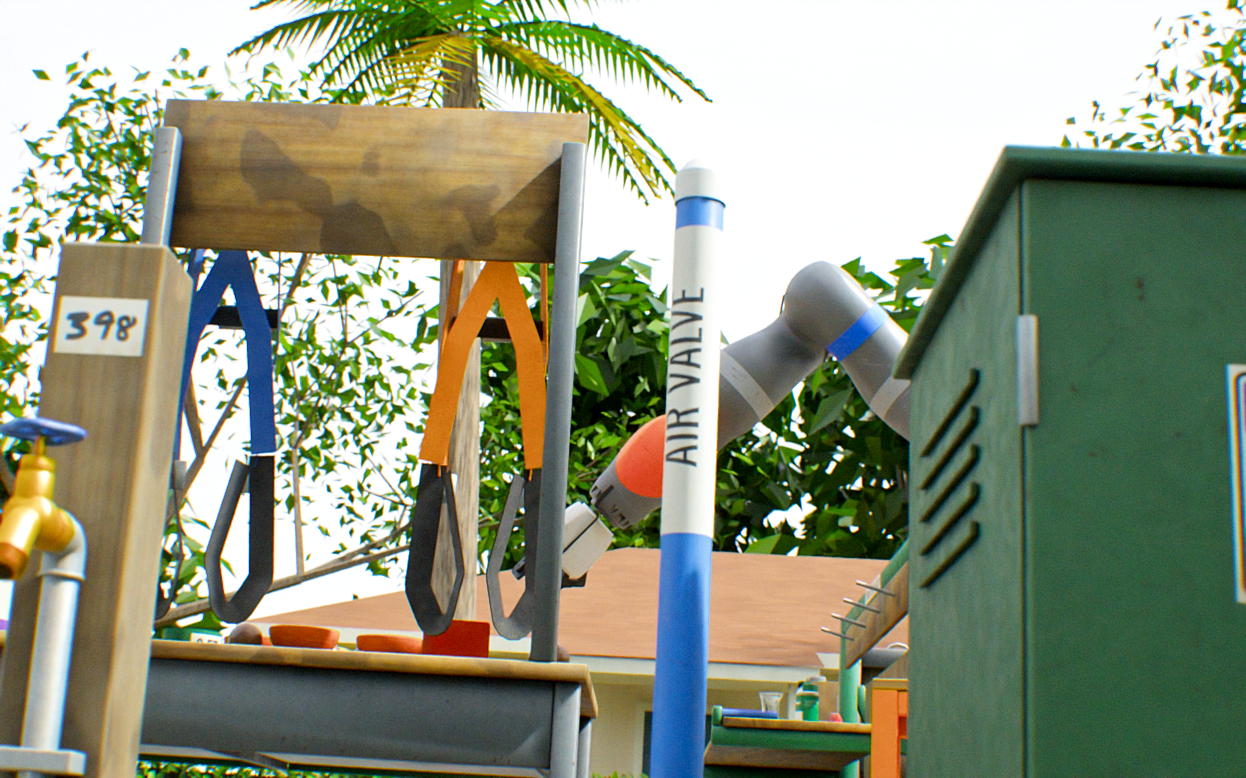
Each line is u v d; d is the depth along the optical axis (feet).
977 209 3.991
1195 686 3.441
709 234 5.573
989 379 4.009
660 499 9.756
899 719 9.863
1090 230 3.699
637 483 9.686
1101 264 3.678
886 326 9.617
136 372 4.403
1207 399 3.595
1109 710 3.432
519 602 9.309
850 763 15.299
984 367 4.078
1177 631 3.470
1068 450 3.574
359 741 8.850
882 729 8.563
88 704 4.184
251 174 9.740
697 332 5.481
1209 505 3.537
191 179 9.740
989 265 4.071
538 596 8.944
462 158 9.736
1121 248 3.687
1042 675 3.454
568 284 9.387
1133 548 3.517
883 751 8.534
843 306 9.570
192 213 9.686
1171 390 3.602
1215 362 3.616
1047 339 3.637
